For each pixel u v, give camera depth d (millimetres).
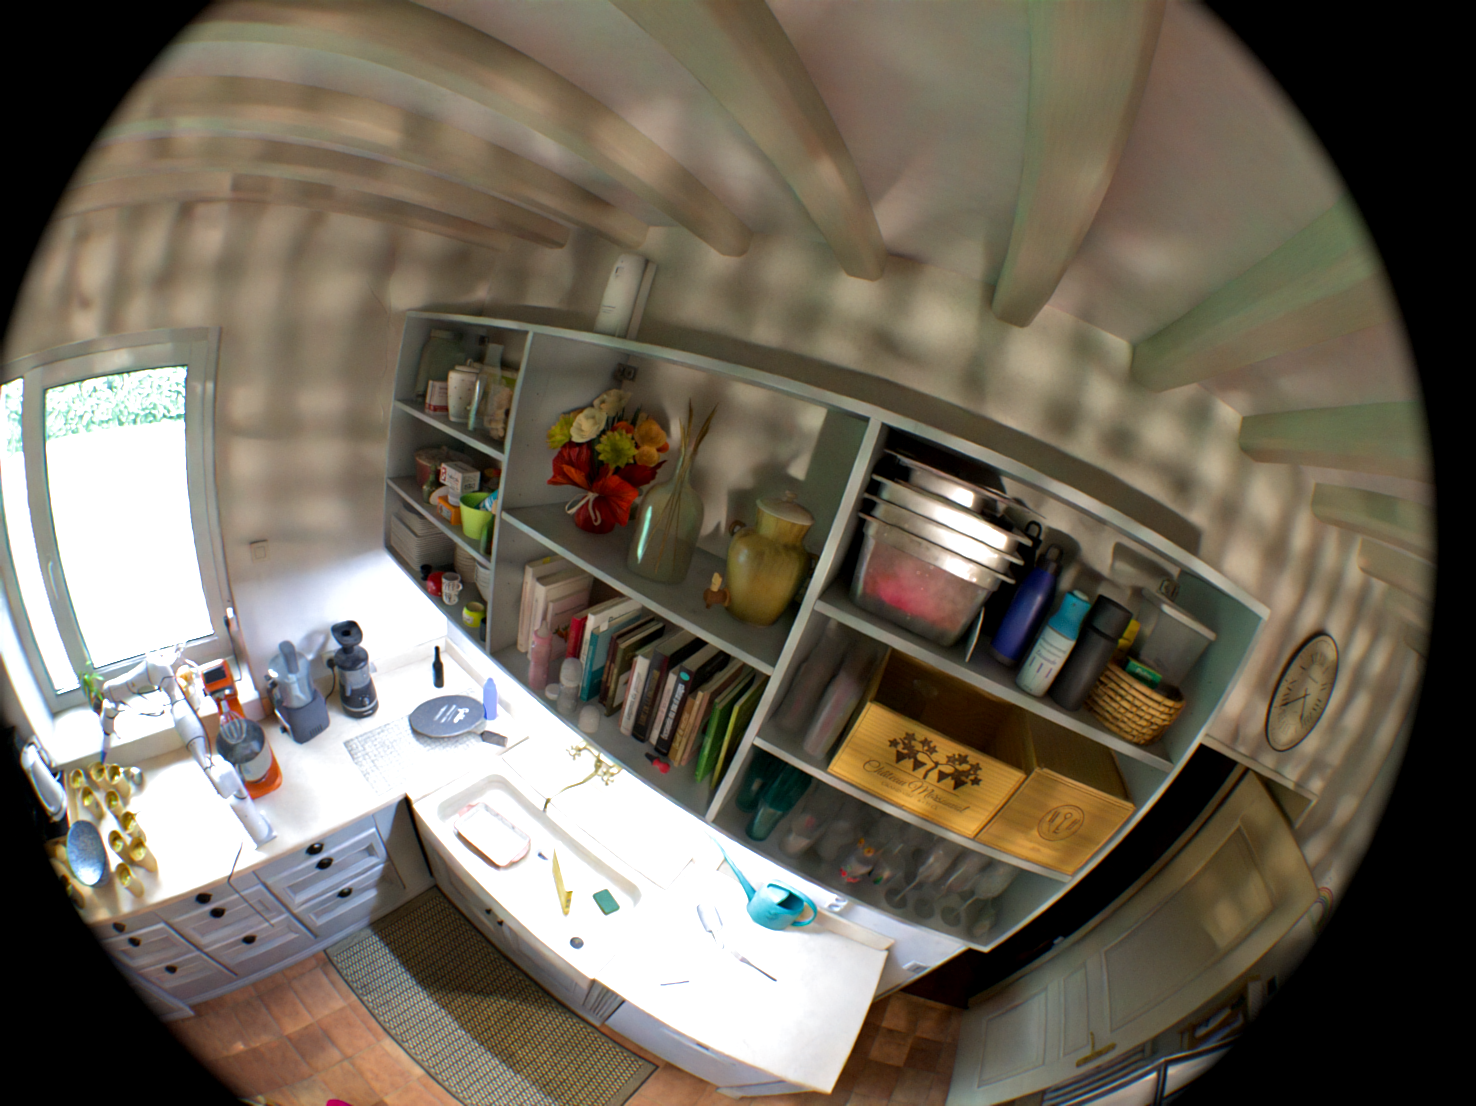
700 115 480
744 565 815
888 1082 871
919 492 638
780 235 943
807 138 404
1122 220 304
